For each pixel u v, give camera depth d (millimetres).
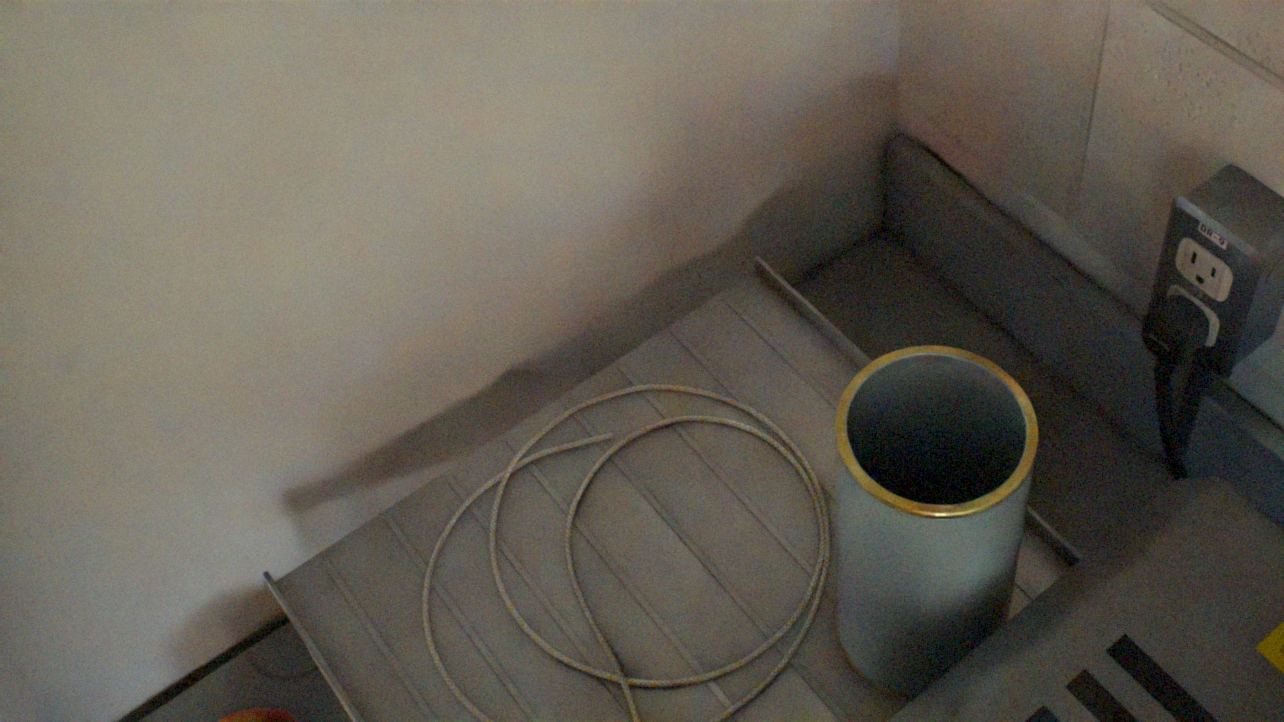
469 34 783
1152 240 915
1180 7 801
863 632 755
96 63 656
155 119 691
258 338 808
